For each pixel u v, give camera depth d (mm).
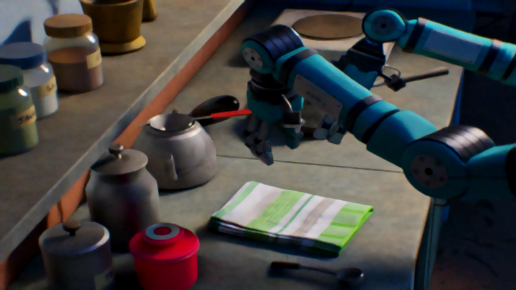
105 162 1523
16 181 1106
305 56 1288
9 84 1118
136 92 1327
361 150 1882
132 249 1439
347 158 1853
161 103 2063
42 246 1392
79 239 1399
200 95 2141
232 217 1628
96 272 1408
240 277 1503
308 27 2306
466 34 1535
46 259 1400
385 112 1229
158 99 2041
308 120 1911
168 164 1666
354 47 1555
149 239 1427
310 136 1943
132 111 1292
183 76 2179
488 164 1123
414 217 1652
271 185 1765
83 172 1164
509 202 3159
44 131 1223
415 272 2398
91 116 1260
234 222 1606
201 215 1675
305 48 1313
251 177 1794
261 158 1467
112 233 1559
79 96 1320
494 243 2941
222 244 1590
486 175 1129
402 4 2650
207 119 1933
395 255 1548
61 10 1552
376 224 1634
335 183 1766
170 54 1454
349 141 1918
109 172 1502
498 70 1526
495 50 1523
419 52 1543
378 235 1603
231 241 1598
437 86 2153
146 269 1438
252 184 1720
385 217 1654
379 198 1713
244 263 1538
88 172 1740
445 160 1152
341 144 1907
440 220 2668
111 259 1438
